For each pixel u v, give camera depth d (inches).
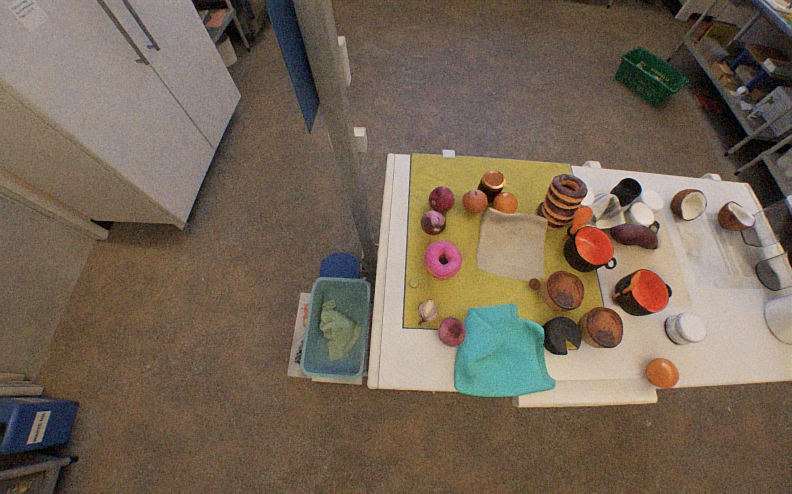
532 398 27.68
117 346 60.41
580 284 30.81
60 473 48.79
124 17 45.93
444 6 123.51
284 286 67.71
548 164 40.44
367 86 97.81
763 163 88.50
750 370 28.53
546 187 38.72
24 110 34.83
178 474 50.48
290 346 62.00
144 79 52.35
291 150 85.23
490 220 35.48
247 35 112.86
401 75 100.63
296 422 55.64
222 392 57.47
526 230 35.61
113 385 56.81
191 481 50.11
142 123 53.23
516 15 122.02
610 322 29.17
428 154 40.70
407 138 87.58
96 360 58.83
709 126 95.25
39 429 46.22
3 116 35.63
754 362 28.89
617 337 28.49
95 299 64.89
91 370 57.85
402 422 56.15
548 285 30.61
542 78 102.16
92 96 42.47
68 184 52.92
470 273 33.41
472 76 101.21
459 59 105.54
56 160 45.61
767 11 70.57
